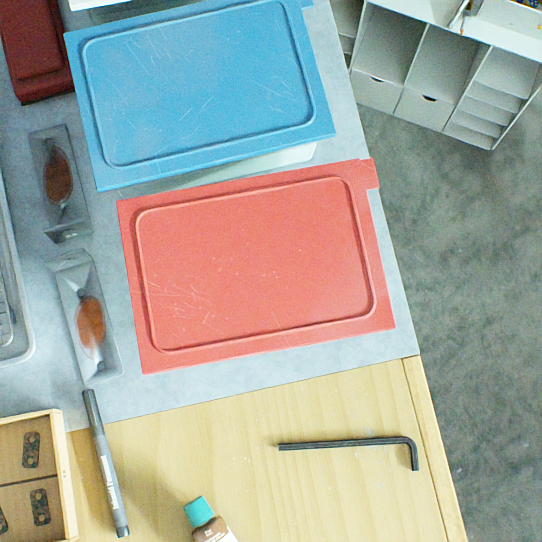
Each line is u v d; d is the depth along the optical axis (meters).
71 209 0.815
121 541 0.755
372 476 0.767
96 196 0.821
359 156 0.829
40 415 0.749
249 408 0.779
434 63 1.663
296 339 0.693
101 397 0.781
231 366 0.787
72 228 0.781
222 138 0.729
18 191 0.822
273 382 0.784
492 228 1.745
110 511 0.760
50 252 0.809
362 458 0.770
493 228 1.745
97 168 0.724
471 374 1.684
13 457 0.766
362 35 1.630
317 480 0.766
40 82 0.819
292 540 0.755
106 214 0.817
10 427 0.772
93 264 0.804
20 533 0.753
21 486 0.761
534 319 1.706
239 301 0.700
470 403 1.672
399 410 0.779
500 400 1.673
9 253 0.802
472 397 1.674
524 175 1.768
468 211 1.752
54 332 0.793
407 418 0.777
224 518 0.759
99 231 0.813
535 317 1.707
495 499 1.634
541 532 1.622
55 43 0.815
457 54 1.667
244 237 0.711
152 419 0.777
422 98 1.668
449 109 1.670
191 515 0.731
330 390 0.782
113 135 0.730
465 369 1.686
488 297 1.715
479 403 1.672
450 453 1.652
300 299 0.700
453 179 1.767
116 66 0.743
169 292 0.701
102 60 0.744
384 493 0.763
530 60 1.534
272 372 0.786
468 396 1.675
